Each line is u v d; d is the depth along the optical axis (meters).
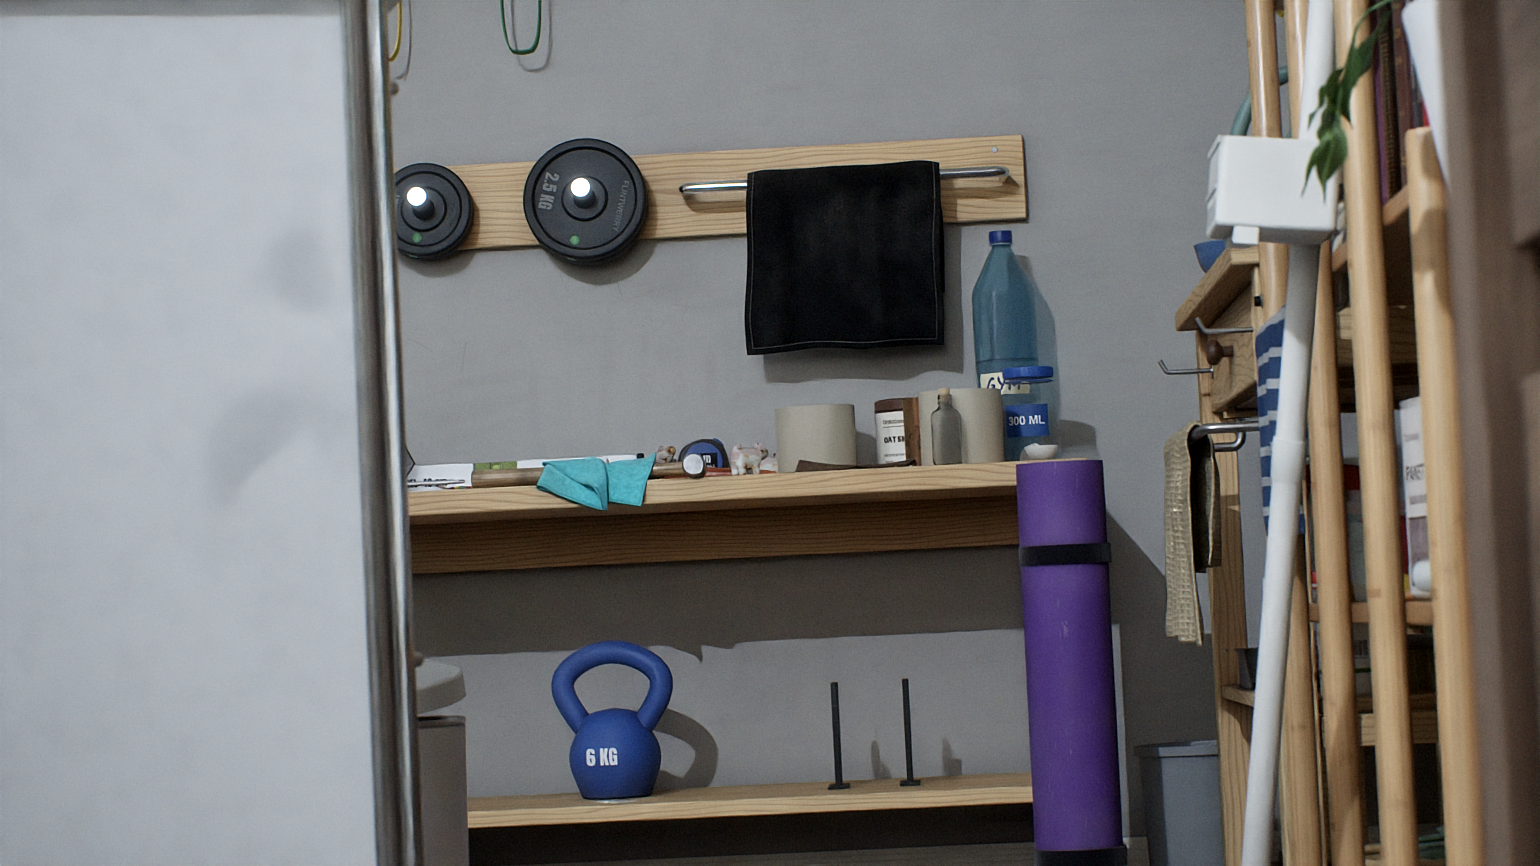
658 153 5.073
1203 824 4.586
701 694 5.034
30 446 2.315
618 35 5.084
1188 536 3.993
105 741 2.317
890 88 5.060
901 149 5.036
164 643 2.331
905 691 4.755
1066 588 4.397
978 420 4.662
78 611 2.317
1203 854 4.587
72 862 2.306
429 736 3.130
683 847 5.025
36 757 2.304
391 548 2.371
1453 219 1.142
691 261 5.064
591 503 4.599
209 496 2.345
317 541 2.363
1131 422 5.020
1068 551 4.396
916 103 5.057
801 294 4.953
